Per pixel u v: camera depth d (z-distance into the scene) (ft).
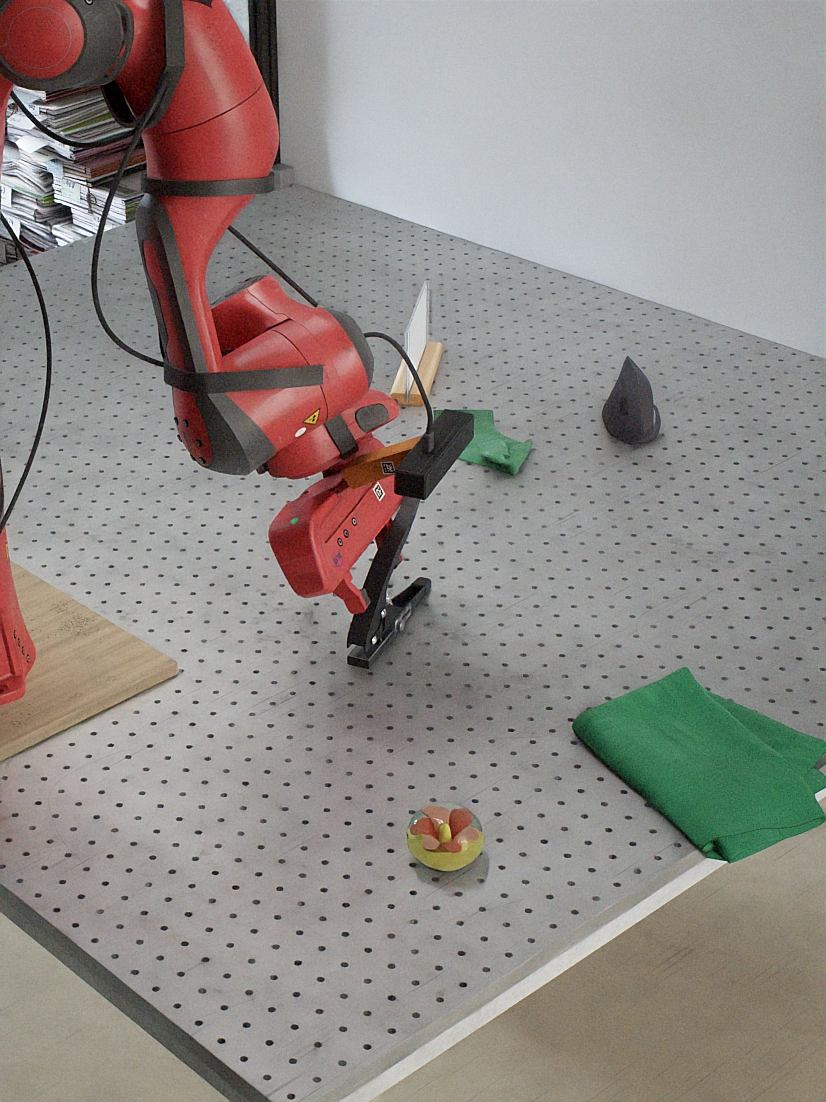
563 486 7.388
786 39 7.785
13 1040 7.542
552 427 7.797
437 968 5.244
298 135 10.183
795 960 7.614
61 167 12.958
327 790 5.915
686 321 8.547
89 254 9.686
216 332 6.177
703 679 6.266
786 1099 7.020
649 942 7.756
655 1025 7.373
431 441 6.071
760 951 7.670
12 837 5.828
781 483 7.293
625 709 6.026
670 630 6.516
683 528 7.067
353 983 5.203
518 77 8.913
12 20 5.262
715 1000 7.462
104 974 5.340
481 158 9.251
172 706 6.345
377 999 5.146
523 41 8.821
